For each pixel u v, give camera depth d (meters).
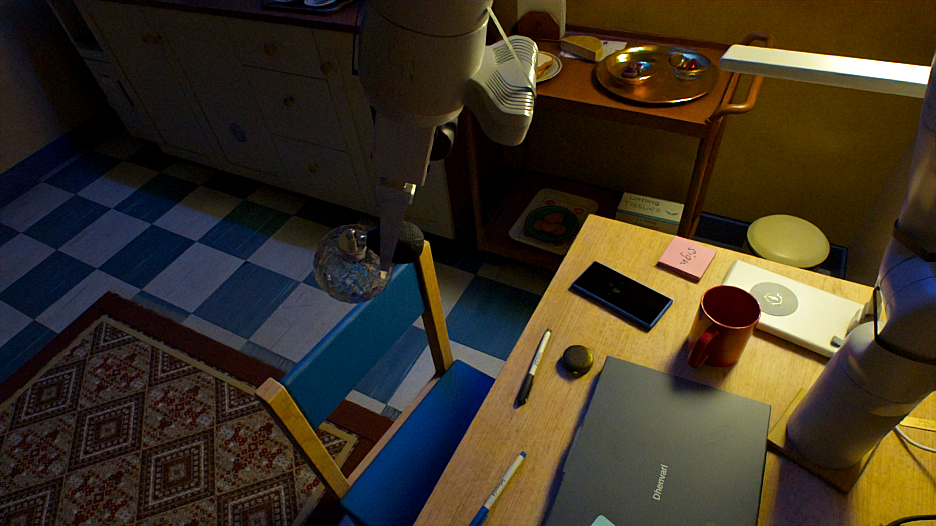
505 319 1.857
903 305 0.486
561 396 0.804
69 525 1.512
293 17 1.613
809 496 0.675
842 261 1.748
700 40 1.491
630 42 1.567
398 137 0.348
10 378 1.890
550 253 1.869
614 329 0.874
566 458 0.715
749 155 1.724
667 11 1.540
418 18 0.275
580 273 0.961
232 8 1.719
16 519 1.538
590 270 0.949
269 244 2.237
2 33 2.459
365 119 1.809
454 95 0.320
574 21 1.690
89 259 2.292
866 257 1.530
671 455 0.703
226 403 1.736
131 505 1.535
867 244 1.563
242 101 2.065
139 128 2.733
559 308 0.914
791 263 1.493
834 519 0.654
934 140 0.394
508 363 0.851
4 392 1.851
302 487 1.525
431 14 0.272
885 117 1.461
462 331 1.841
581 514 0.665
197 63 2.032
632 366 0.797
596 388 0.779
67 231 2.442
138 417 1.732
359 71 0.326
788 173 1.703
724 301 0.812
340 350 0.872
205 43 1.926
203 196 2.513
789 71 0.612
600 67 1.457
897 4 1.280
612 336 0.866
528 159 2.075
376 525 0.998
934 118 0.386
